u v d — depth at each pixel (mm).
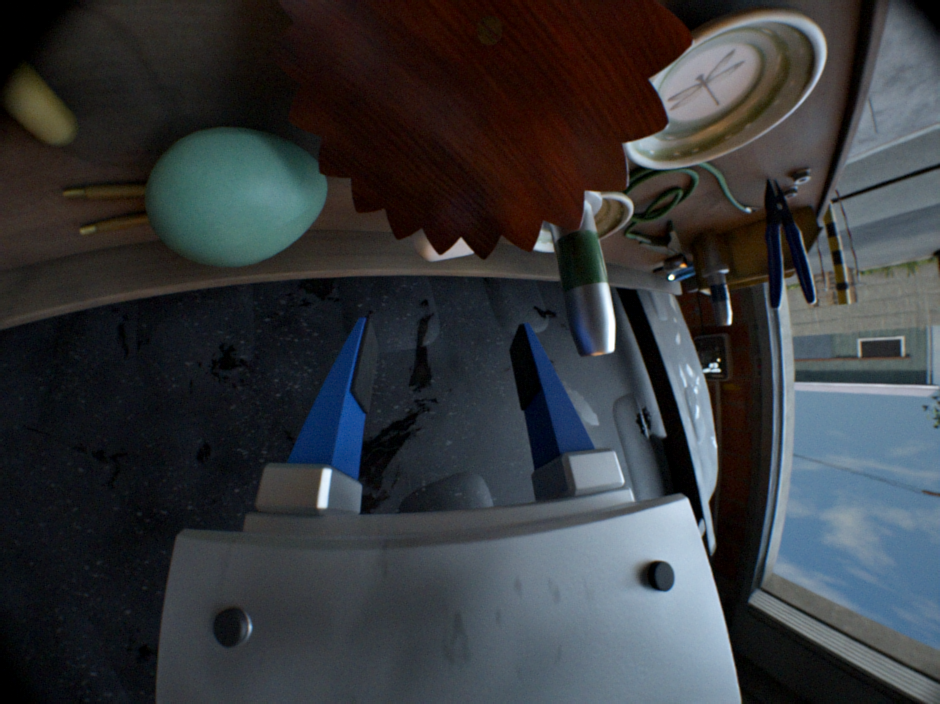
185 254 70
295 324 200
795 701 964
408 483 218
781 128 92
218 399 157
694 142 105
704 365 1941
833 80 51
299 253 155
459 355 277
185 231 61
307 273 160
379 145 67
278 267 148
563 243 103
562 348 368
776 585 1506
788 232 151
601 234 218
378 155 70
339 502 58
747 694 1239
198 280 120
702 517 395
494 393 288
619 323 480
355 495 71
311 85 51
